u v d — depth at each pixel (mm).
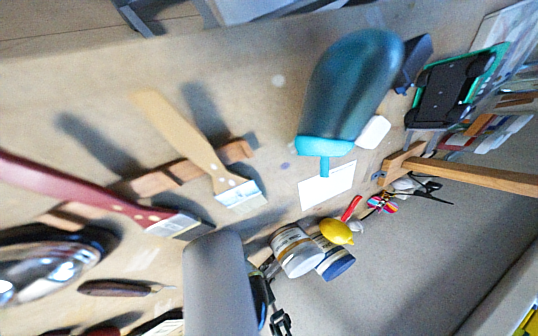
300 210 270
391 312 293
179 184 120
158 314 245
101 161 105
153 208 123
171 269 200
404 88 178
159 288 210
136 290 177
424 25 169
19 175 69
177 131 88
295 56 125
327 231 291
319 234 353
